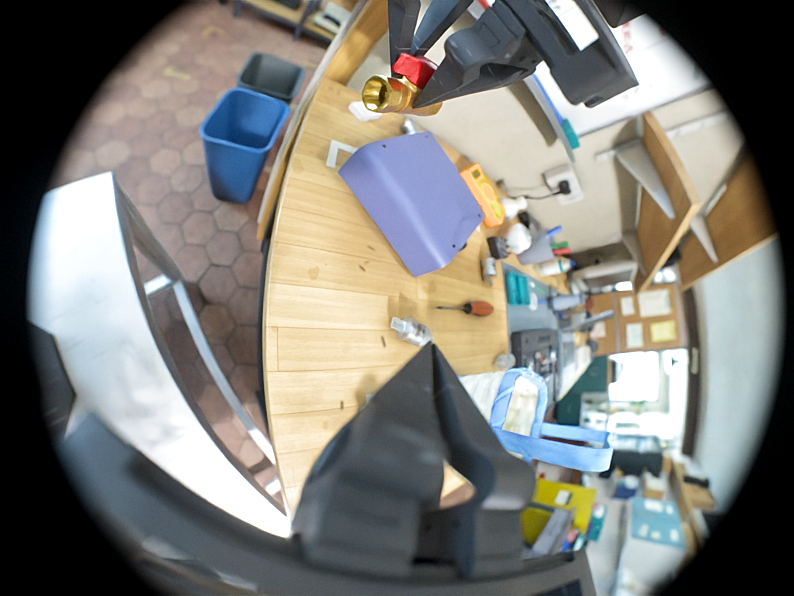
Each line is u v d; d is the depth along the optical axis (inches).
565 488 57.88
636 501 37.20
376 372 10.40
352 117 11.10
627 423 113.52
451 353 13.80
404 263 12.29
